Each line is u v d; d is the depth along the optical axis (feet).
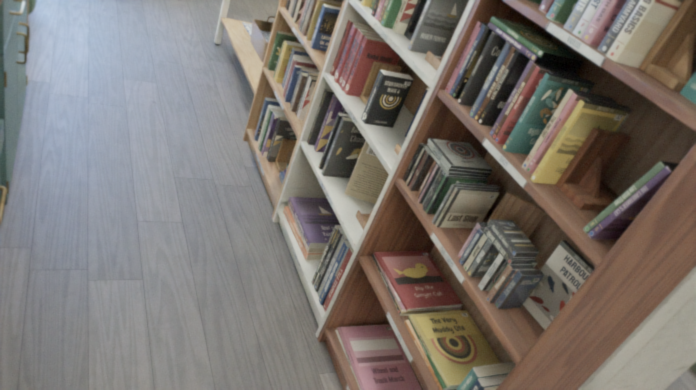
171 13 13.037
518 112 3.824
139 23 11.940
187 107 9.699
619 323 3.638
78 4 11.676
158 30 11.977
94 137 8.069
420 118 4.731
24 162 7.117
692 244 3.239
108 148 7.970
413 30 5.456
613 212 3.113
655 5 2.934
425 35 5.075
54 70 9.195
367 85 6.143
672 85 3.008
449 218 4.563
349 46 6.141
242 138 9.479
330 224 7.359
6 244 5.960
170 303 6.087
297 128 7.353
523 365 3.558
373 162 6.157
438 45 5.216
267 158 8.680
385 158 5.275
